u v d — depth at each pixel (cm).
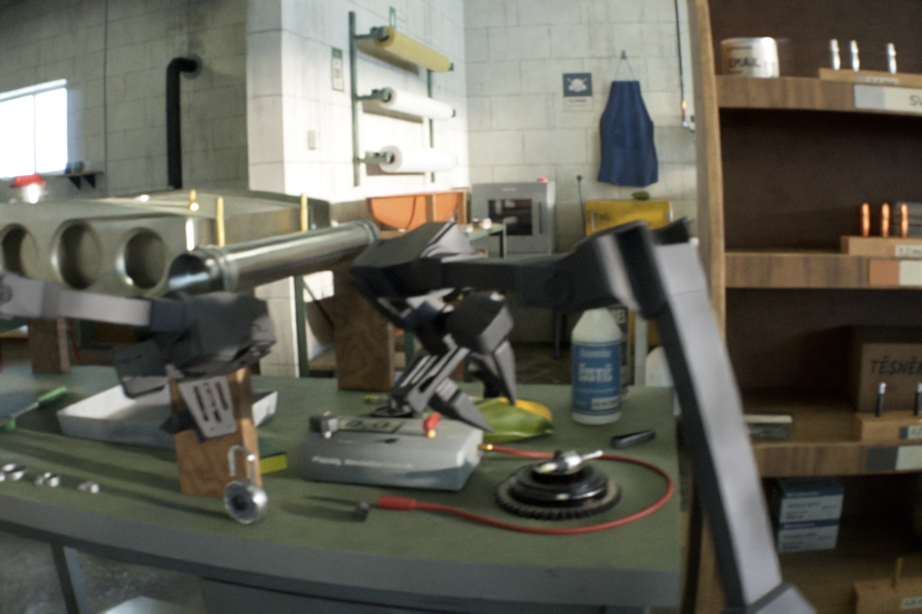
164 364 77.3
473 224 441.2
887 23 117.9
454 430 101.4
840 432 105.9
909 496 123.8
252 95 296.6
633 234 51.8
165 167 651.8
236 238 110.8
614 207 522.0
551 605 79.2
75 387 150.0
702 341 50.9
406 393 80.1
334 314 143.8
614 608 76.8
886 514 128.8
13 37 678.8
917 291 123.7
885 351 111.2
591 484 88.8
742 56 108.2
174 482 99.2
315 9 318.7
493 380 89.1
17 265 106.8
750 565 47.9
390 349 142.8
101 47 653.1
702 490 49.6
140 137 654.3
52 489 94.8
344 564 80.1
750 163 128.8
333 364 308.1
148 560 91.6
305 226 129.5
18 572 231.0
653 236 54.7
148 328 67.0
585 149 565.6
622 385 130.8
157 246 99.8
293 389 146.8
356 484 98.8
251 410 93.1
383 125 405.2
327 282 338.5
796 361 131.5
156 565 91.4
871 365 112.2
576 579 74.1
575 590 74.3
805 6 121.7
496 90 575.0
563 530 81.6
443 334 79.8
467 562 76.7
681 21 533.5
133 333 636.5
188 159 645.1
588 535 81.2
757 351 133.1
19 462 104.5
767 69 107.7
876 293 125.9
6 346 636.6
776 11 123.3
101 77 657.0
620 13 543.8
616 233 51.6
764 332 132.3
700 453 49.5
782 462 99.4
